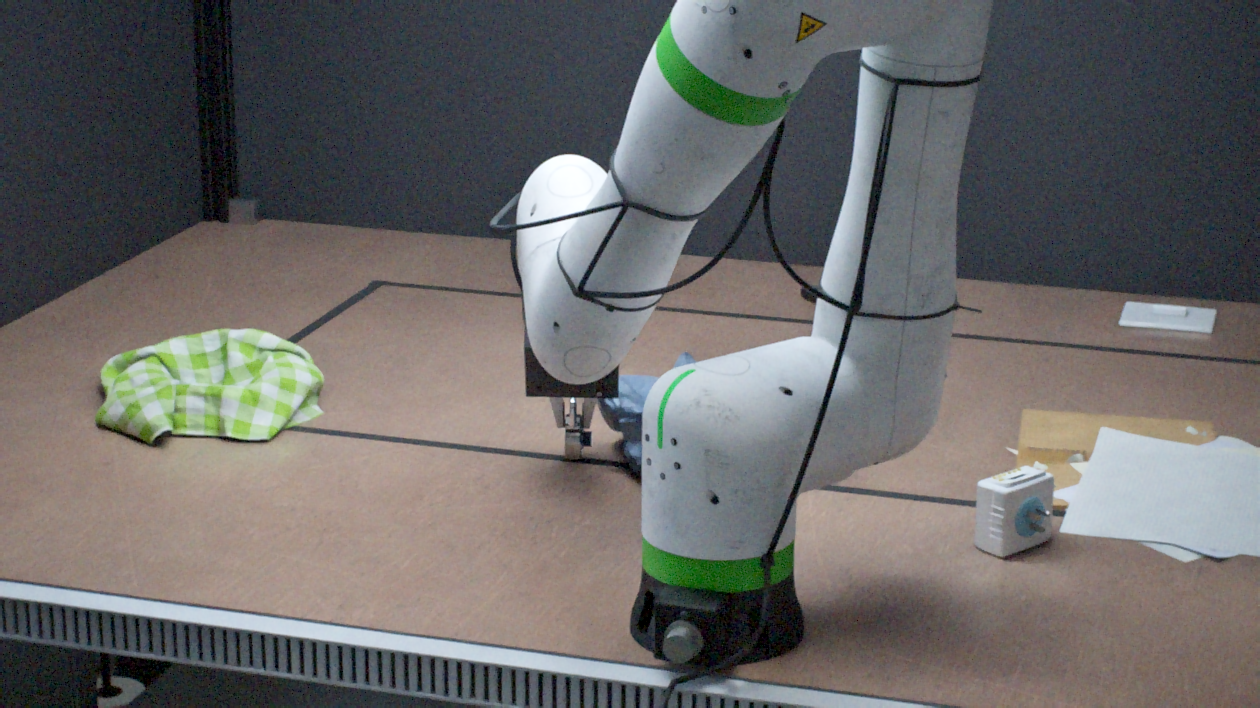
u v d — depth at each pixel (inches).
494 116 133.24
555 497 97.07
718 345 116.66
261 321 119.98
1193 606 87.06
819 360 83.13
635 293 82.45
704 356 114.98
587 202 88.96
